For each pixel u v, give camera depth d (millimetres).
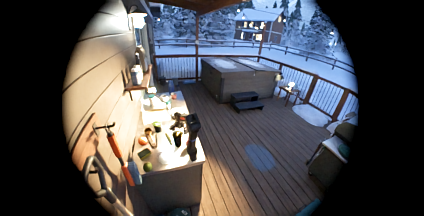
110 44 831
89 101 539
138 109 1558
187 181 1156
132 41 1533
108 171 612
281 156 2222
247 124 3002
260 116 3339
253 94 3637
